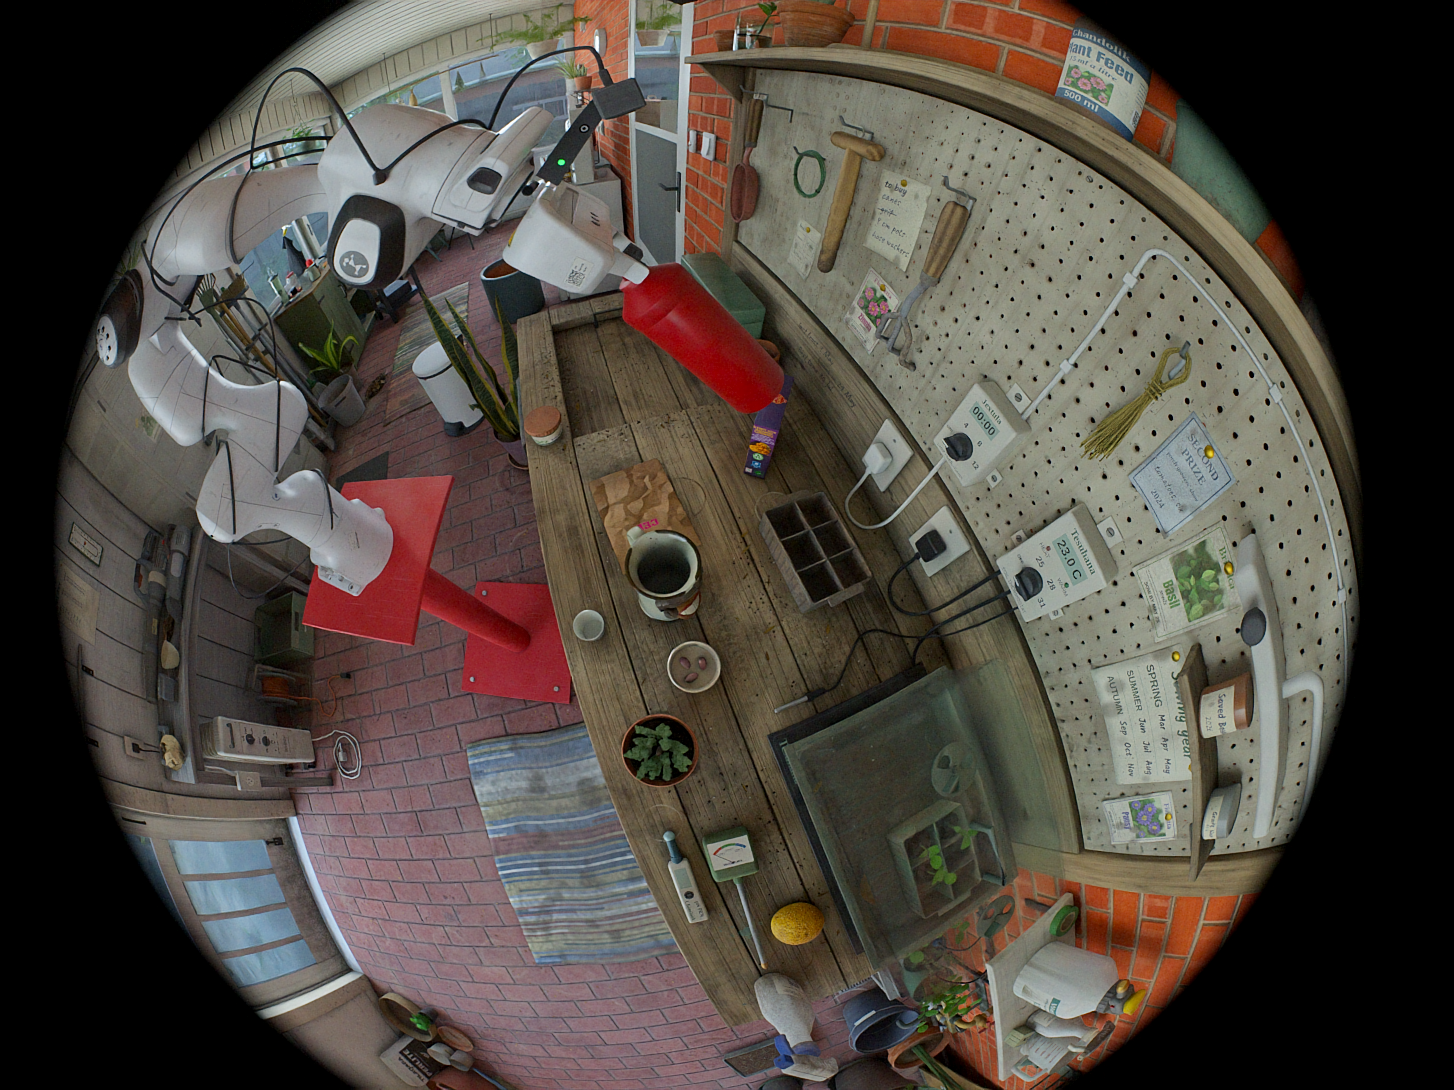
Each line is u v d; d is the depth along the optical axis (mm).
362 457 1699
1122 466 230
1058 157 130
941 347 410
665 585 577
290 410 323
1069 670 333
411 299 2429
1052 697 362
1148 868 138
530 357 788
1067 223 173
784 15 160
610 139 1577
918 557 542
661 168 1108
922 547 519
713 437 705
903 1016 609
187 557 553
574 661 530
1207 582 149
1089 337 214
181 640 448
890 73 160
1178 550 181
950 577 518
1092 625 297
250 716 872
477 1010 611
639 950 894
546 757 1199
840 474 687
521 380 755
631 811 448
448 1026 493
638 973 846
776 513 608
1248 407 76
